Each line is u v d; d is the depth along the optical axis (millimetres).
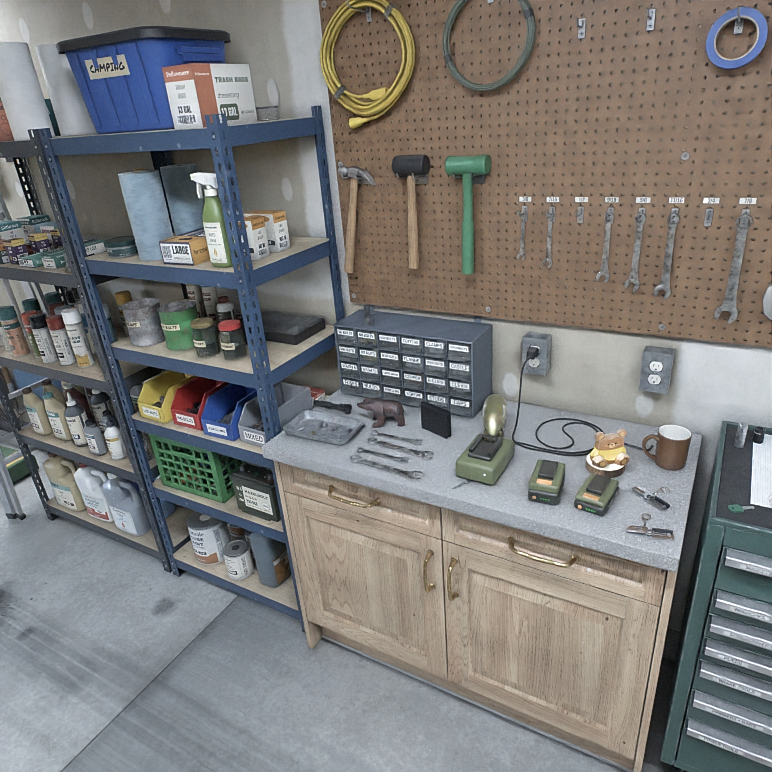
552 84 1488
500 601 1629
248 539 2511
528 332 1821
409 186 1737
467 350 1767
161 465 2376
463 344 1851
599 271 1620
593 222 1576
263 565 2343
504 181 1647
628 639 1463
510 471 1591
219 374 1914
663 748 1602
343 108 1796
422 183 1768
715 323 1530
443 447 1724
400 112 1713
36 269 2207
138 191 1821
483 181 1674
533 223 1659
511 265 1738
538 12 1438
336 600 2015
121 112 1760
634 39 1366
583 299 1674
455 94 1615
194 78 1517
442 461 1659
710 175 1402
